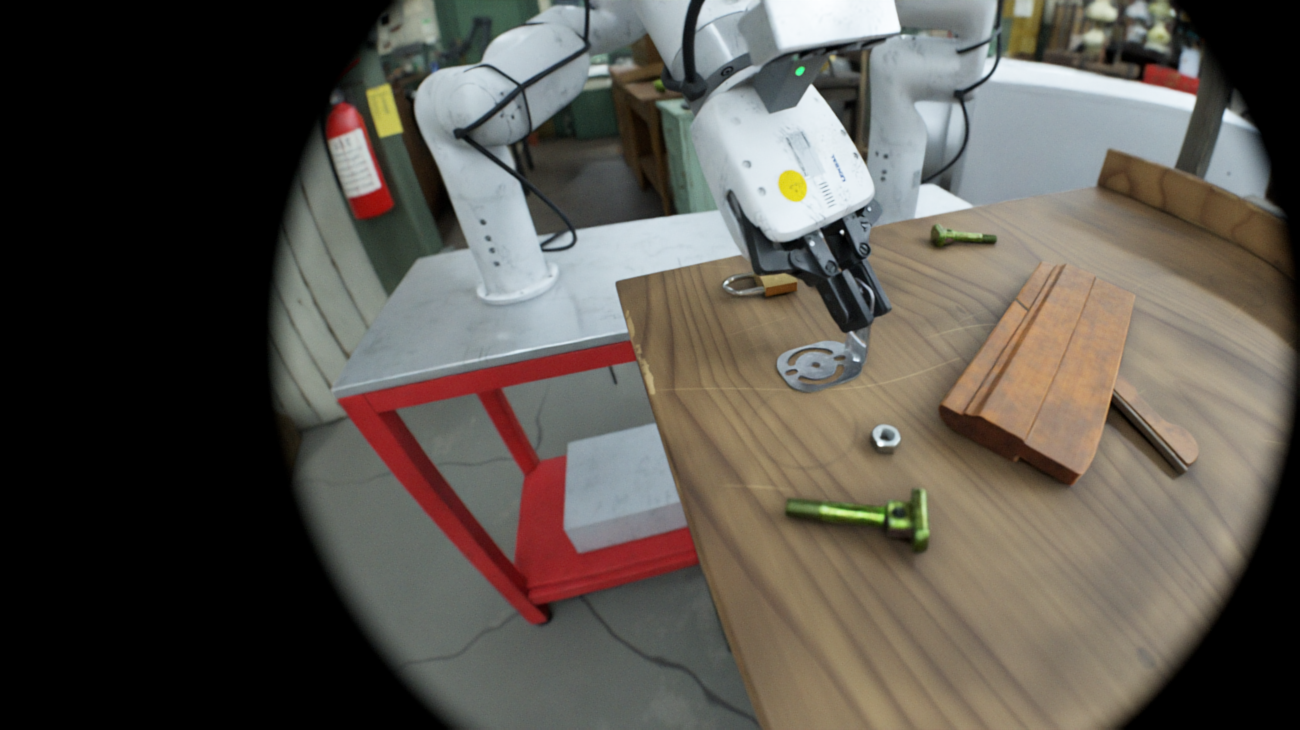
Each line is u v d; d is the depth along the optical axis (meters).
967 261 0.452
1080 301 0.351
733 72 0.274
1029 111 1.251
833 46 0.217
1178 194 0.557
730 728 0.782
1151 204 0.597
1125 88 1.323
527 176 3.732
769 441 0.268
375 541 1.058
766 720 0.156
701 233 0.818
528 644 0.892
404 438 0.575
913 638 0.179
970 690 0.161
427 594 0.960
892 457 0.257
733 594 0.196
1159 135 1.160
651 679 0.851
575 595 0.891
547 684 0.829
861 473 0.249
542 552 0.922
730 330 0.360
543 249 0.724
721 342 0.348
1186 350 0.330
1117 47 3.219
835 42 0.213
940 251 0.471
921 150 0.718
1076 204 0.593
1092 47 3.024
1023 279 0.422
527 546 0.932
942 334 0.352
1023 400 0.261
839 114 4.515
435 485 0.628
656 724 0.783
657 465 0.992
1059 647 0.171
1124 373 0.311
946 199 0.950
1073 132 1.242
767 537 0.219
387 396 0.516
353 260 1.190
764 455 0.259
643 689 0.835
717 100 0.262
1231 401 0.282
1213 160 1.135
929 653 0.174
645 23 0.282
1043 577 0.197
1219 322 0.362
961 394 0.271
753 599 0.194
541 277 0.665
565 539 0.949
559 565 0.900
